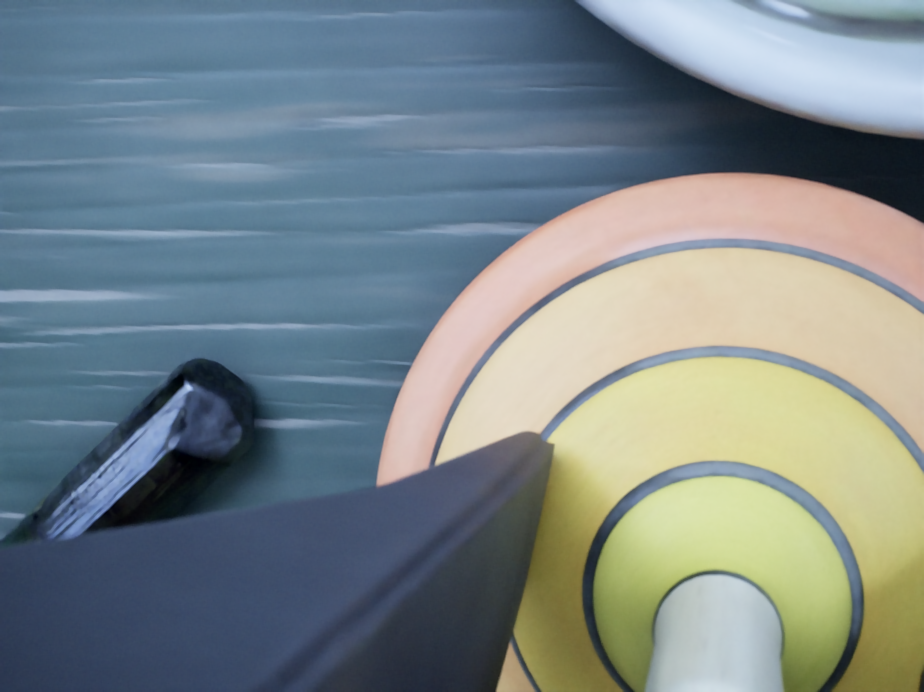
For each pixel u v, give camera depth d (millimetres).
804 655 89
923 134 96
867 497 93
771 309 99
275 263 131
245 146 130
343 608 52
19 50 134
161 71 131
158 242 133
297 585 53
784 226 103
